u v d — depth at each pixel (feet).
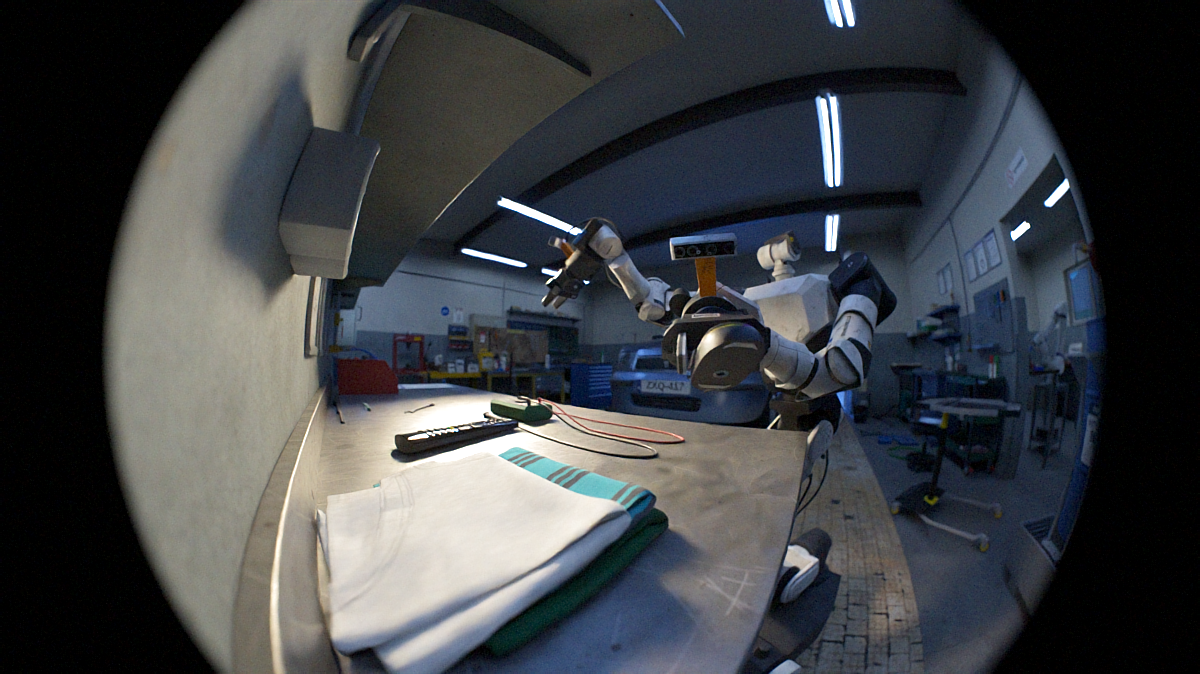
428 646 0.211
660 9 0.510
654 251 20.278
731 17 3.439
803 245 16.499
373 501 0.575
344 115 0.554
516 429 1.742
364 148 0.426
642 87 6.322
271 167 0.198
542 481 0.724
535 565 0.391
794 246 2.064
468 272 18.909
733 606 0.361
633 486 0.704
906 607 1.485
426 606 0.273
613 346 27.439
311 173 0.341
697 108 6.931
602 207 14.069
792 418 2.221
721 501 0.787
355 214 0.446
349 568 0.332
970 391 4.786
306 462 0.492
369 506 0.550
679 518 0.710
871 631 1.479
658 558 0.537
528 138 8.584
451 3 0.354
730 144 8.488
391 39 0.545
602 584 0.429
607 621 0.357
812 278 1.881
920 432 5.086
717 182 11.128
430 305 16.843
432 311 16.963
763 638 1.731
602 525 0.527
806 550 2.453
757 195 11.672
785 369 1.424
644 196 12.874
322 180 0.366
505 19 0.500
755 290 2.405
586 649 0.294
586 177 11.337
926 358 9.322
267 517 0.188
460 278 18.453
